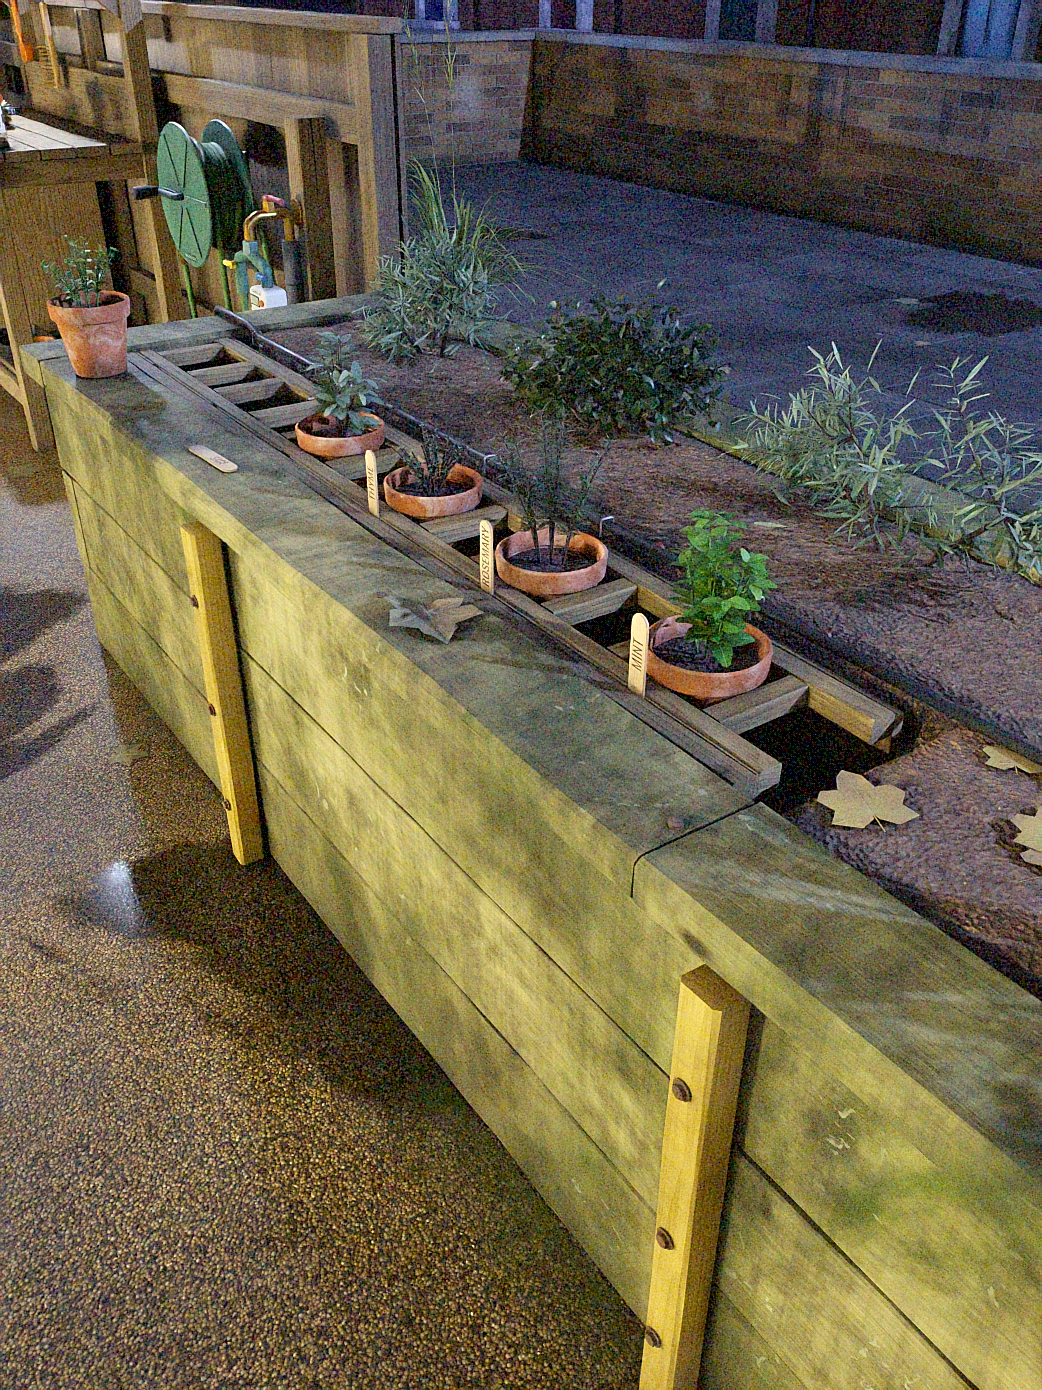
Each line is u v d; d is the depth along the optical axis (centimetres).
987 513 162.3
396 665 127.8
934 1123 77.7
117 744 230.2
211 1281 136.4
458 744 120.5
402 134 257.3
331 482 173.4
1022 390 428.1
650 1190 120.8
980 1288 83.1
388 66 249.1
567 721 116.6
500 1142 152.8
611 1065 119.6
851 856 101.4
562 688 121.9
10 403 408.4
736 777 110.5
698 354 173.4
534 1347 130.1
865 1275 94.7
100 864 199.5
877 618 137.7
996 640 133.9
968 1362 86.6
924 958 89.3
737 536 121.8
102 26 383.1
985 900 96.2
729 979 92.5
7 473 352.3
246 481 170.5
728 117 763.0
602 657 129.7
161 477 178.6
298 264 280.6
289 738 173.8
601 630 160.9
